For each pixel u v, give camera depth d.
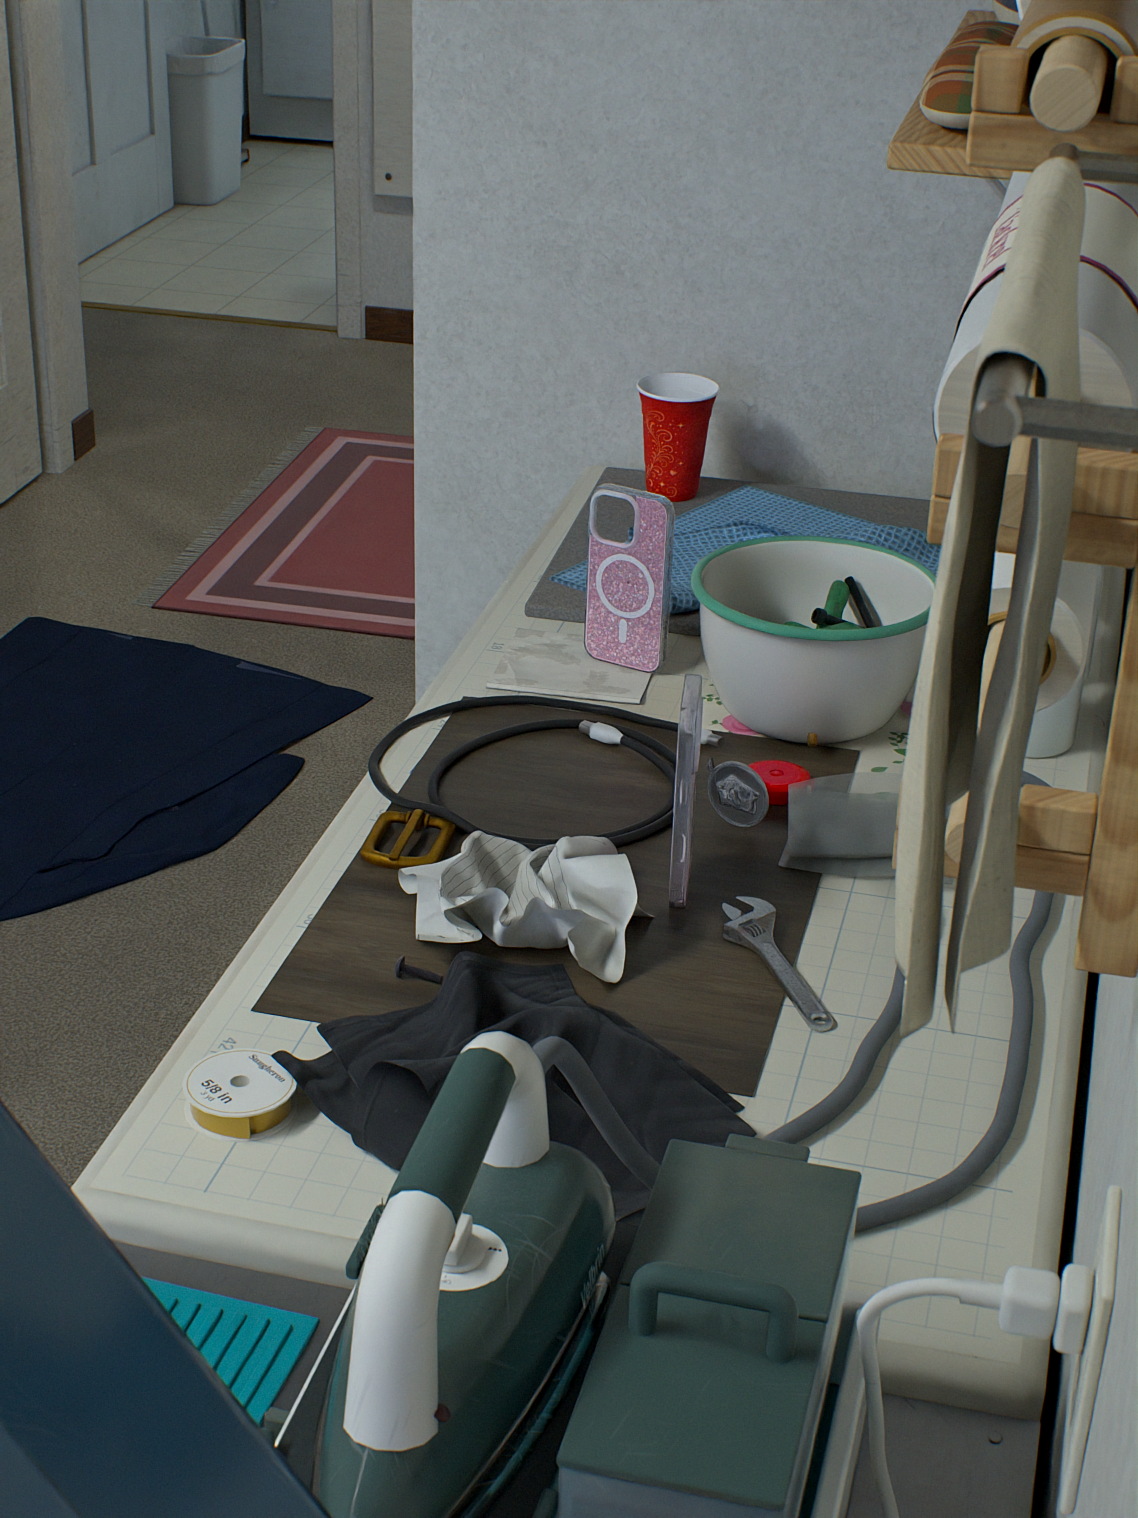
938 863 0.657
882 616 1.855
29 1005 2.981
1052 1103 1.371
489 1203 1.036
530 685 1.850
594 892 1.499
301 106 7.301
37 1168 0.593
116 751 3.599
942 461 0.881
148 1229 1.261
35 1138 2.731
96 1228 0.606
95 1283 0.594
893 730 1.805
